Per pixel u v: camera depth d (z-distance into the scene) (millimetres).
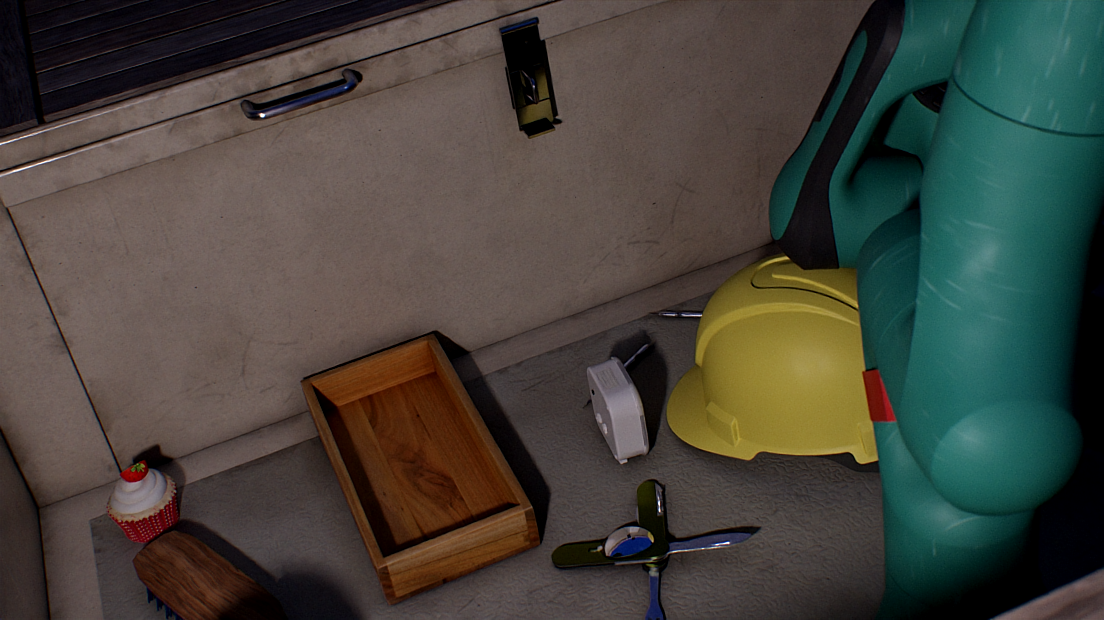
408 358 1538
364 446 1470
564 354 1564
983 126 824
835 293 1305
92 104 1296
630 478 1385
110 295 1404
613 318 1607
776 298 1312
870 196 1134
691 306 1601
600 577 1285
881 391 964
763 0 1522
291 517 1414
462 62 1406
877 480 1332
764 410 1317
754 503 1332
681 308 1601
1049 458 841
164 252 1404
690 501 1347
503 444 1456
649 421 1450
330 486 1443
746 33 1533
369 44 1361
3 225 1331
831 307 1292
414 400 1521
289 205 1430
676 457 1400
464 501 1379
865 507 1306
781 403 1303
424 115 1438
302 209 1437
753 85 1569
